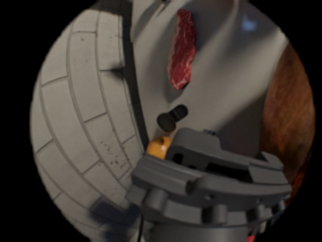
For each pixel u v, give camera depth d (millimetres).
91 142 170
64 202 65
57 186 67
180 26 91
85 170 150
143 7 92
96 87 165
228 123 136
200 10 71
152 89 174
